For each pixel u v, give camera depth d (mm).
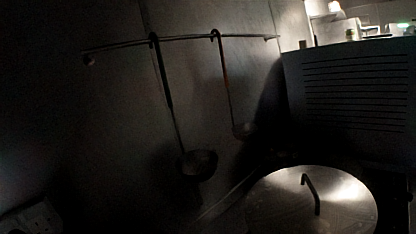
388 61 465
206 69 549
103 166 365
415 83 403
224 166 634
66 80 301
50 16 255
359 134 653
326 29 1194
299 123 890
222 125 612
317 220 239
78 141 327
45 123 278
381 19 2621
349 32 924
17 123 237
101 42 341
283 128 934
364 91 582
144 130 431
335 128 740
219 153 612
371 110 580
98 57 341
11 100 226
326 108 746
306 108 829
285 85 923
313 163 613
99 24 331
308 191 308
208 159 445
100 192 360
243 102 681
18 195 233
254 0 708
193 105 526
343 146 732
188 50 499
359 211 222
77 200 323
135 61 400
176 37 385
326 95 725
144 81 421
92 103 343
